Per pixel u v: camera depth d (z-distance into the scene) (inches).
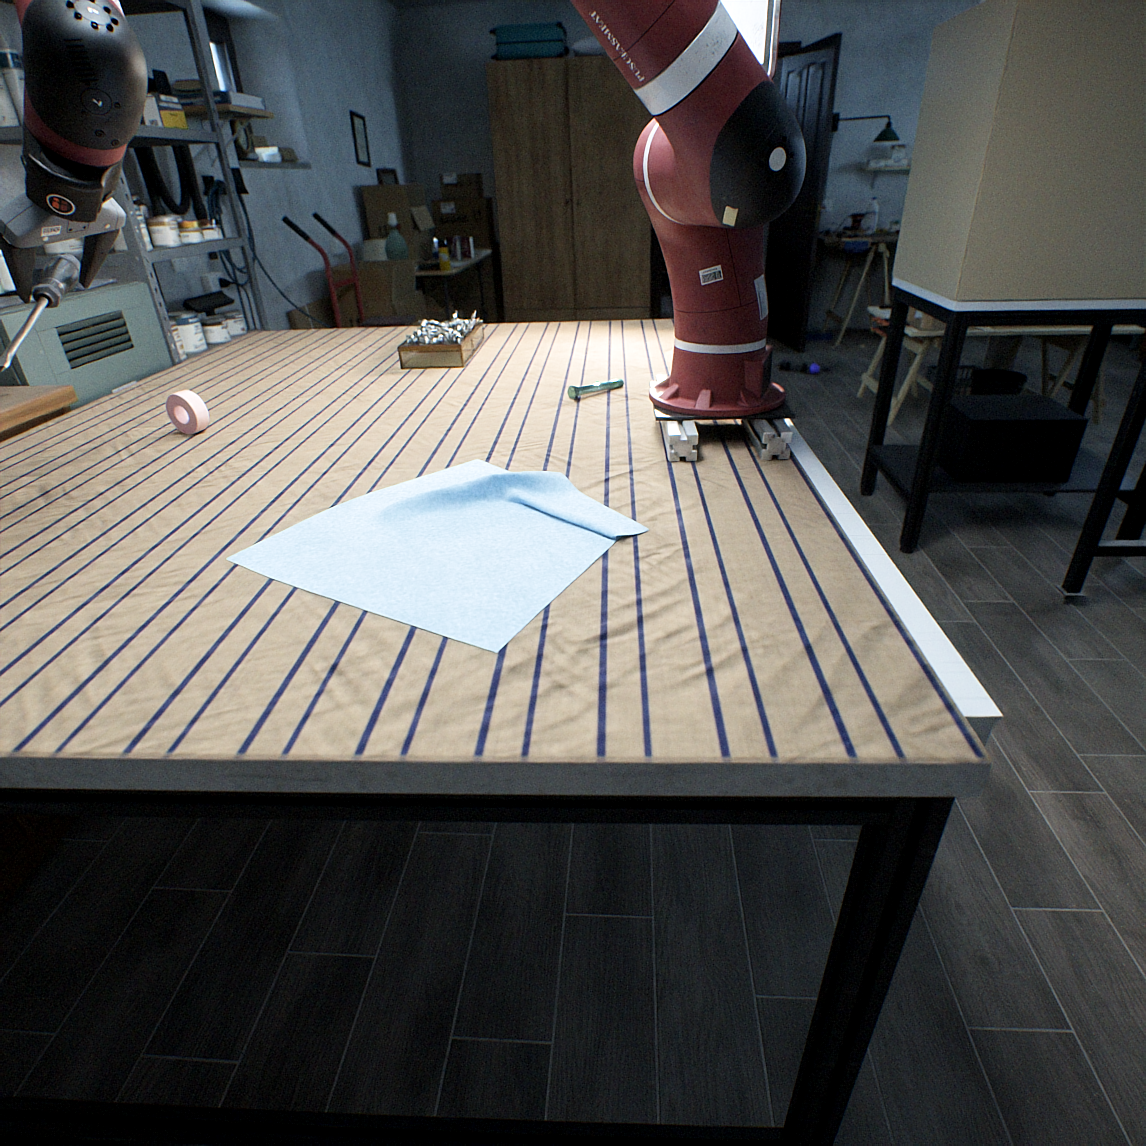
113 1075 44.02
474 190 216.82
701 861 56.73
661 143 31.22
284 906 54.34
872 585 26.13
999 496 116.79
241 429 45.96
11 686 22.44
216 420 48.00
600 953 50.24
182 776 19.70
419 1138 33.81
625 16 24.00
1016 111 72.87
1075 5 68.10
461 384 54.14
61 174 25.30
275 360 64.28
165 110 82.00
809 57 188.15
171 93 97.50
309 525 32.35
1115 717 69.55
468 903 54.11
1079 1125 39.94
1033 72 71.08
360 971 49.62
